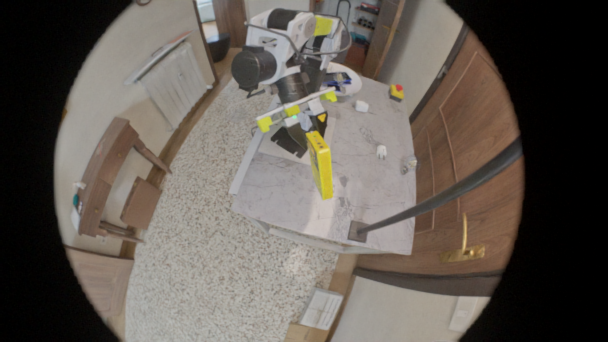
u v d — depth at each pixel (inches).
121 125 29.42
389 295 23.77
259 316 39.98
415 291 17.75
